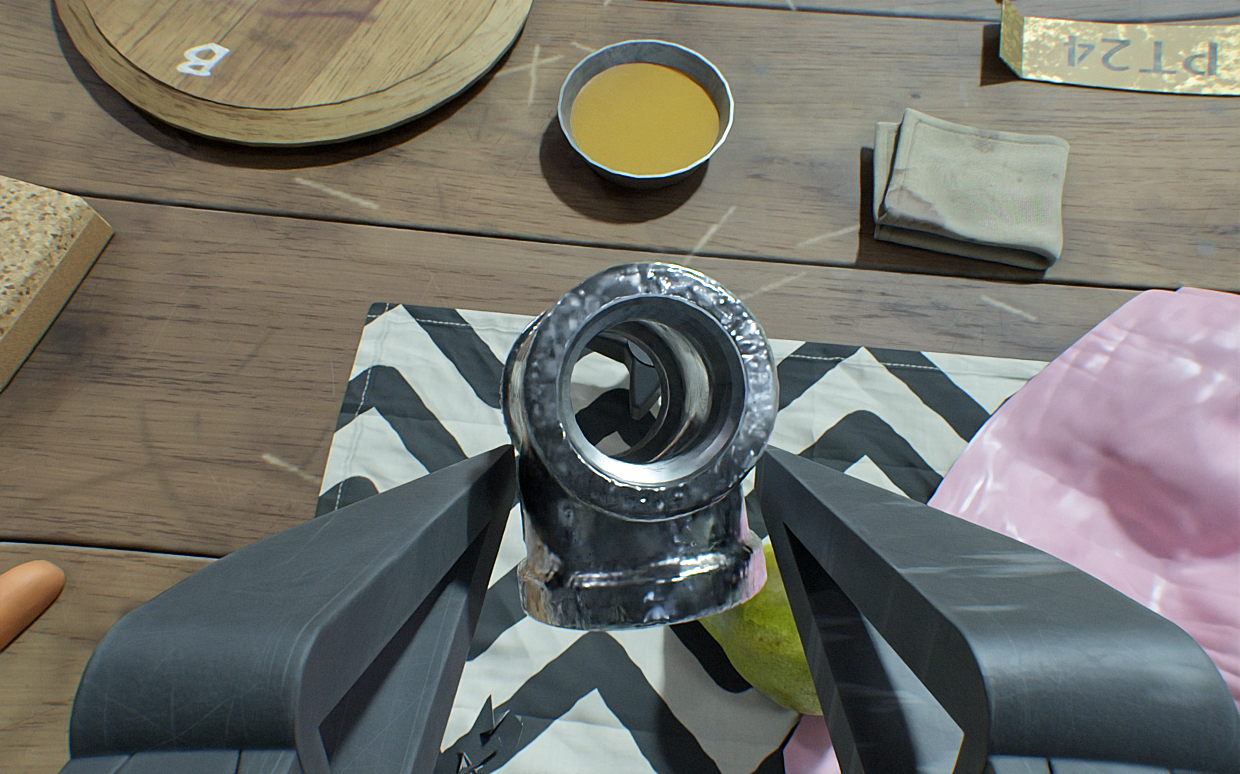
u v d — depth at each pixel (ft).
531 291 1.363
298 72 1.466
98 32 1.501
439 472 0.406
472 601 0.403
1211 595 1.110
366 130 1.451
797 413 1.266
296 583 0.270
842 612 0.381
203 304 1.349
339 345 1.318
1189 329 1.192
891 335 1.330
